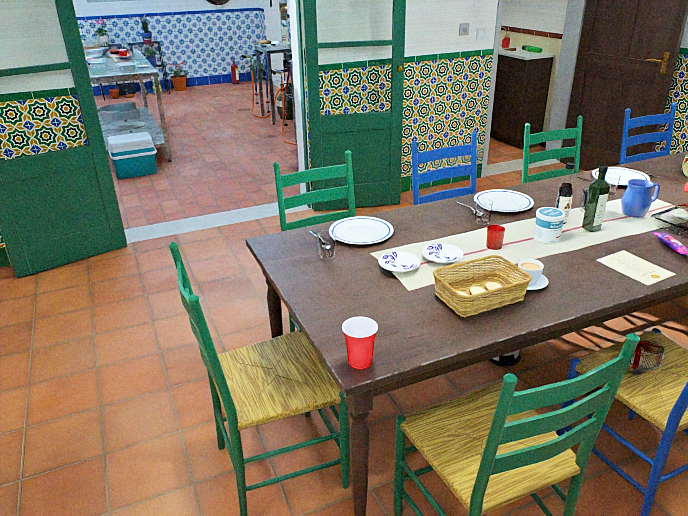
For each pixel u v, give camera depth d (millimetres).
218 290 3387
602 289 1891
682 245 2094
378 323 1740
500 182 4899
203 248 3884
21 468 2220
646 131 4487
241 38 8879
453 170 2965
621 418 2397
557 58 5353
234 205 4552
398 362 1571
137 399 2557
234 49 8907
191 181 5065
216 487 2123
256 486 1947
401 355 1598
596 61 4725
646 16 4276
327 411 2467
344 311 1802
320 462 2218
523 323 1726
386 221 2408
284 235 2305
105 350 2884
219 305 3239
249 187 4904
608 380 1384
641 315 3072
